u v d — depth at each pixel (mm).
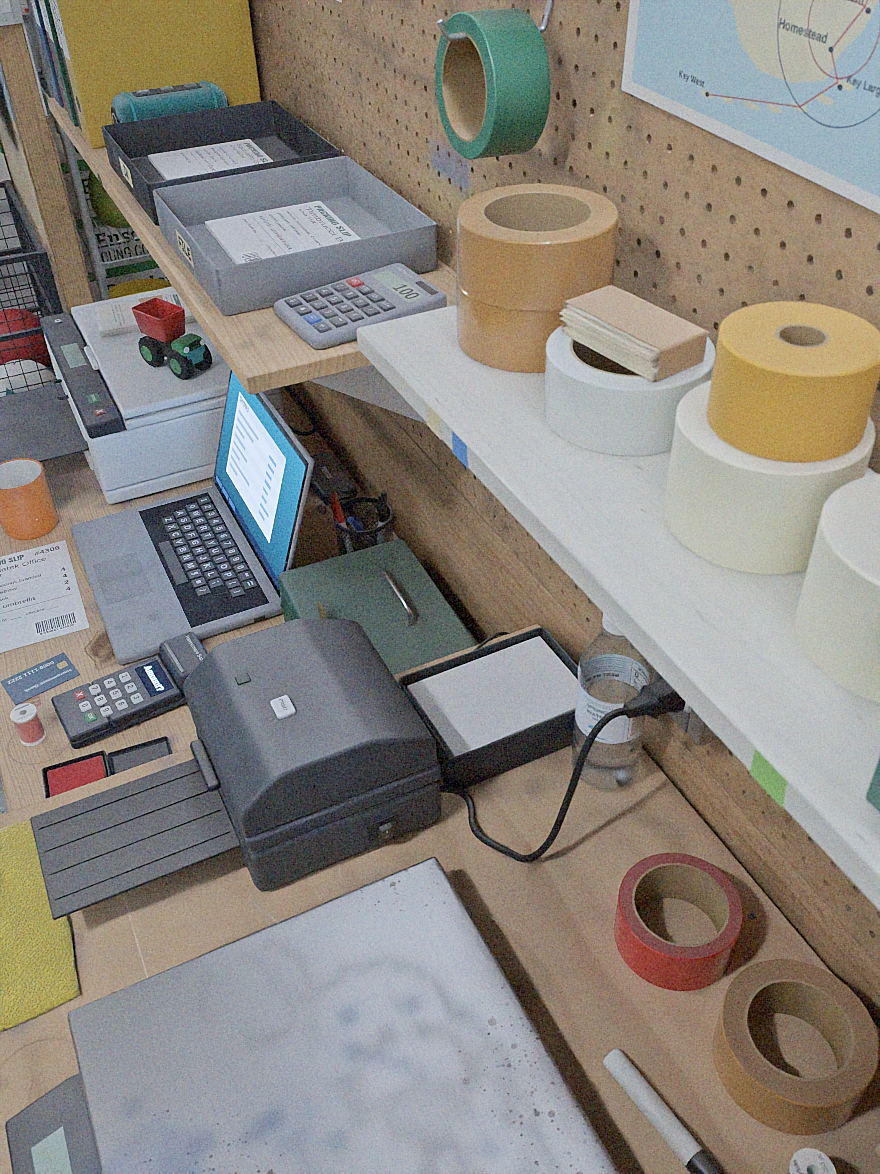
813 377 498
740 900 847
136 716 1265
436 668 1063
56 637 1402
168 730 1269
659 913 894
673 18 687
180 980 804
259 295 1027
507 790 999
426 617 1289
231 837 910
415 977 802
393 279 1042
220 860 944
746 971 799
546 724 999
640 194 779
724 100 667
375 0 1090
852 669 489
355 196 1250
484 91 857
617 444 652
